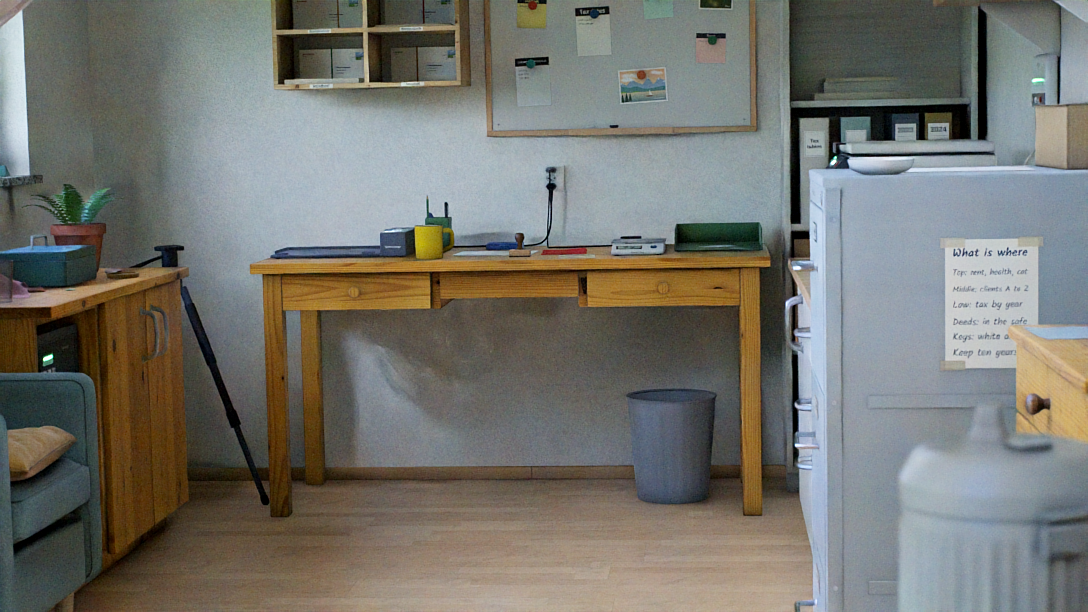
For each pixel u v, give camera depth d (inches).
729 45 238.71
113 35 245.77
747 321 218.75
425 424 246.97
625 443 244.96
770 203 240.55
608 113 240.78
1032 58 194.12
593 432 245.18
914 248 126.24
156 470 209.43
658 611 179.04
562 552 204.25
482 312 244.98
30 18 225.21
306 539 213.33
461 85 234.58
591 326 243.94
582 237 242.98
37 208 226.73
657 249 221.98
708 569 195.20
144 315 205.76
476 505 230.18
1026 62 197.86
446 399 246.43
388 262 220.72
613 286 219.70
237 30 244.33
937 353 126.74
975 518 36.77
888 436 127.53
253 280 247.16
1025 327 118.37
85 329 192.14
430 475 247.13
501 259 220.63
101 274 210.79
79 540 169.23
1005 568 36.70
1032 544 36.59
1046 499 36.49
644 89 240.06
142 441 204.47
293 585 192.16
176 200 247.06
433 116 243.19
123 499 197.68
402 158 244.03
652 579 191.48
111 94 246.50
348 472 248.03
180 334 219.50
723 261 217.37
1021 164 201.91
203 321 248.23
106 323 192.88
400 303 222.01
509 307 244.62
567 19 240.13
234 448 249.45
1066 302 125.71
